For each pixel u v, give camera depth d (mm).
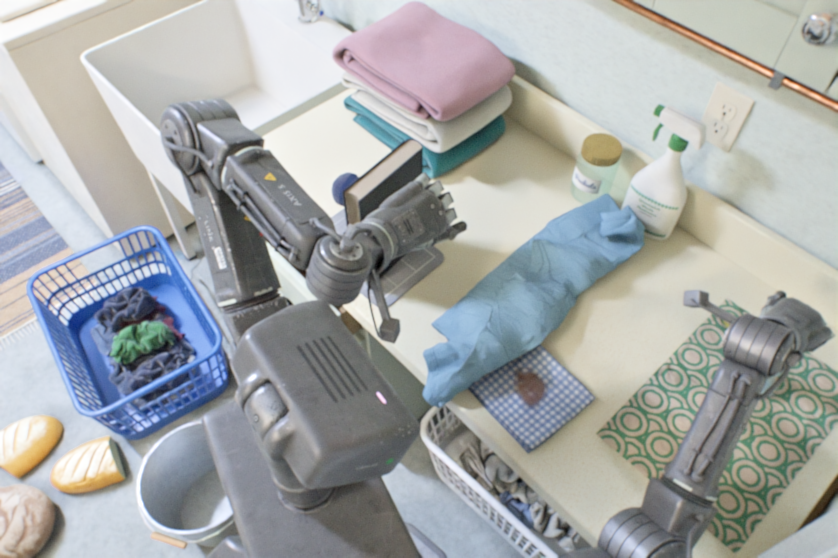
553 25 1312
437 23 1380
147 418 1910
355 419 559
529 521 1782
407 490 1899
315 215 766
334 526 711
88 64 1692
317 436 542
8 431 1920
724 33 730
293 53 1842
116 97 1643
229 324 875
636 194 1240
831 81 677
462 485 1904
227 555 993
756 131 1111
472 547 1805
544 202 1349
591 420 1062
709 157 1210
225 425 781
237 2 1925
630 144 1335
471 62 1310
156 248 2207
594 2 1209
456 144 1380
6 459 1879
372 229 772
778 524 964
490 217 1324
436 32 1367
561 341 1150
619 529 799
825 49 661
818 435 1046
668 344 1147
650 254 1268
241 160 787
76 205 2566
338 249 722
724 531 957
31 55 1725
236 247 861
